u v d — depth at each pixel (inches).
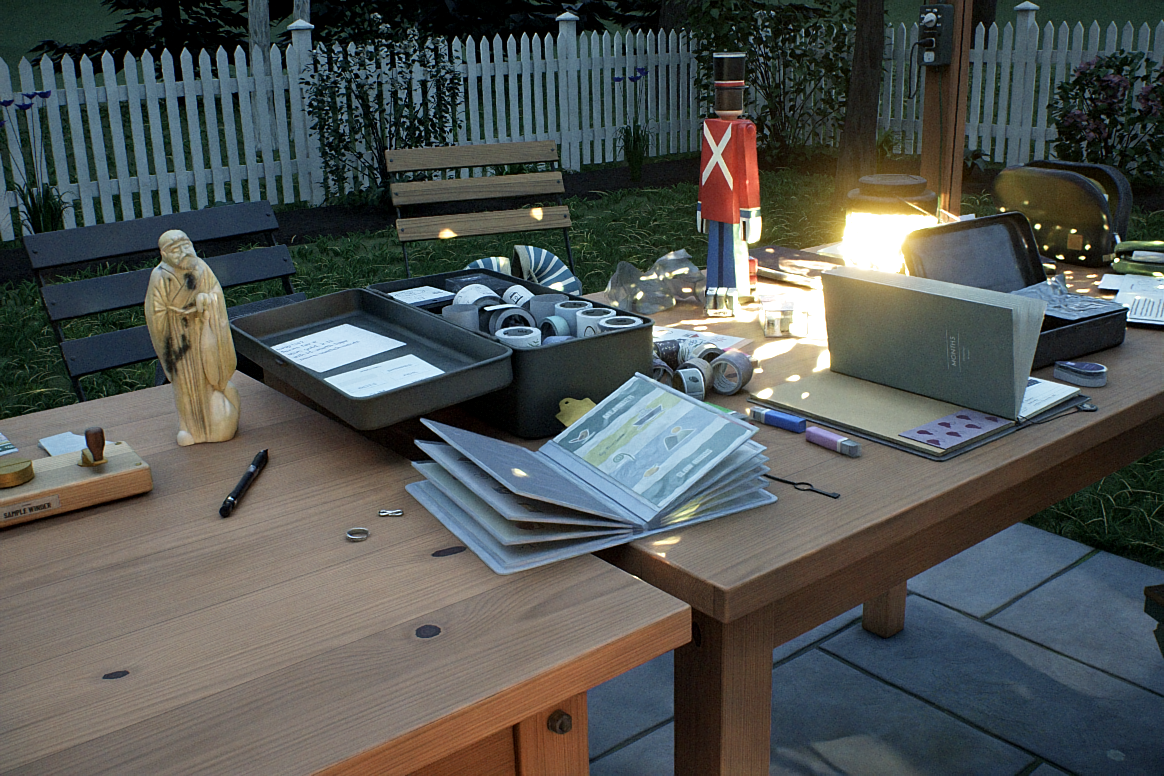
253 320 48.56
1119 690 76.15
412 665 27.26
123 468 37.25
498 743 29.58
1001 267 54.03
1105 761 68.95
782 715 74.95
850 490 36.53
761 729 36.23
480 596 30.48
